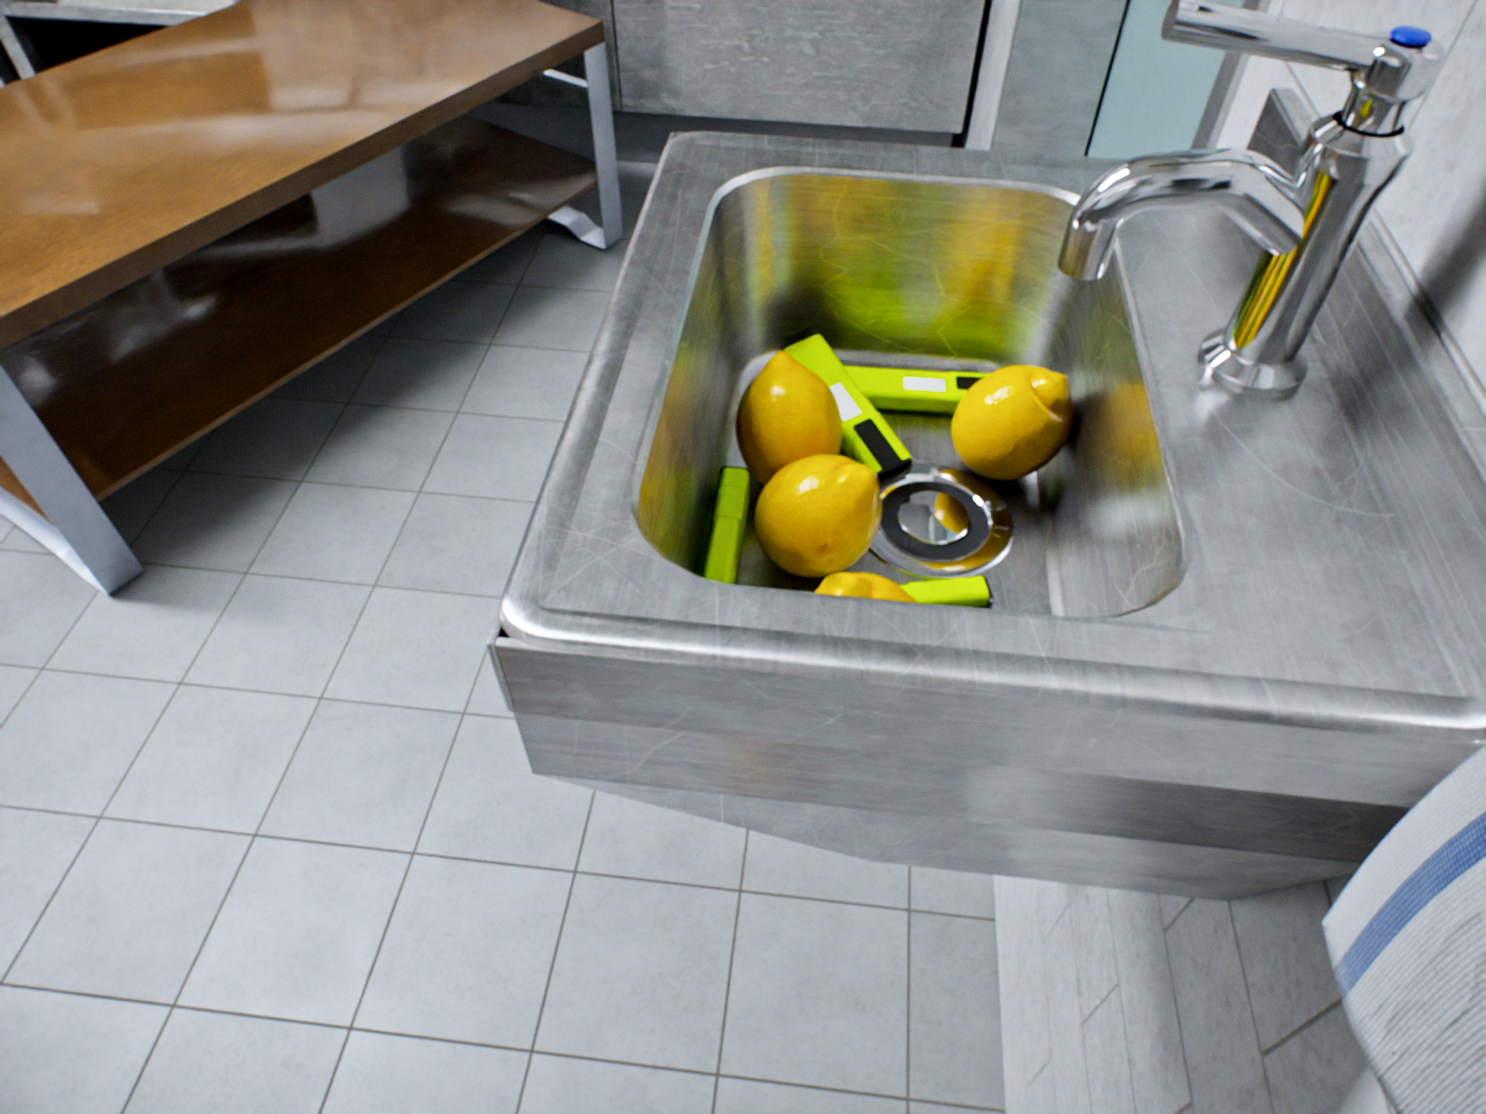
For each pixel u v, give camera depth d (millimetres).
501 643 349
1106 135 1600
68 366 1537
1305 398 444
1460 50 407
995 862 510
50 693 1330
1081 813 396
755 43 2035
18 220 1294
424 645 1391
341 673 1358
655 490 433
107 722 1301
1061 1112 818
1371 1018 265
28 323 1182
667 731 384
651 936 1124
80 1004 1067
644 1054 1042
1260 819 383
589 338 1874
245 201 1347
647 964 1103
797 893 1160
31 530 1485
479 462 1642
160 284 1689
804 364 606
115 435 1433
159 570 1476
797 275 625
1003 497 572
